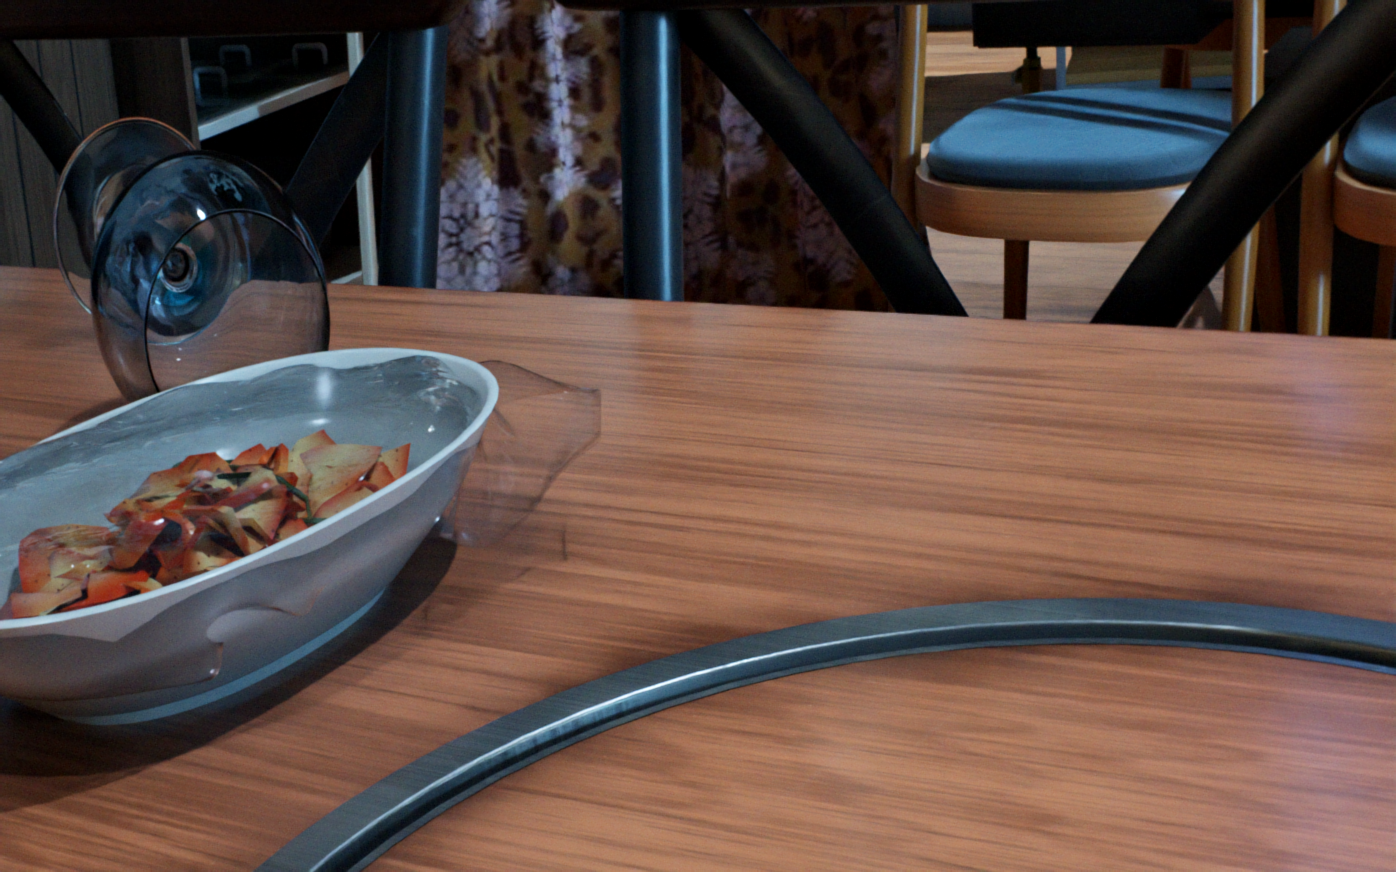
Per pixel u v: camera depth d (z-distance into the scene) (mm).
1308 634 516
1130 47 5233
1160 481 619
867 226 967
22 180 3310
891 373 739
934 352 754
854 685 527
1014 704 507
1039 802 464
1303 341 715
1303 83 848
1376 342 705
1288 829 441
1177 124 2445
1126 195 2321
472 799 497
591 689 539
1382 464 610
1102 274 3774
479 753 514
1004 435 670
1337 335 2771
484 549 637
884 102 3239
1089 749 483
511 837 479
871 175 960
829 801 476
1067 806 461
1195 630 530
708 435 705
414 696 550
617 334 824
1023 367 727
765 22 3250
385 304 907
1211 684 504
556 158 3325
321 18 1035
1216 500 601
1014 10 2815
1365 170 2233
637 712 528
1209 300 3560
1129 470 630
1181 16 2698
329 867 478
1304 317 2310
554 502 666
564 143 3346
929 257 952
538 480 686
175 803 512
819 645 546
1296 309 2791
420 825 489
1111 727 491
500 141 3364
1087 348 737
